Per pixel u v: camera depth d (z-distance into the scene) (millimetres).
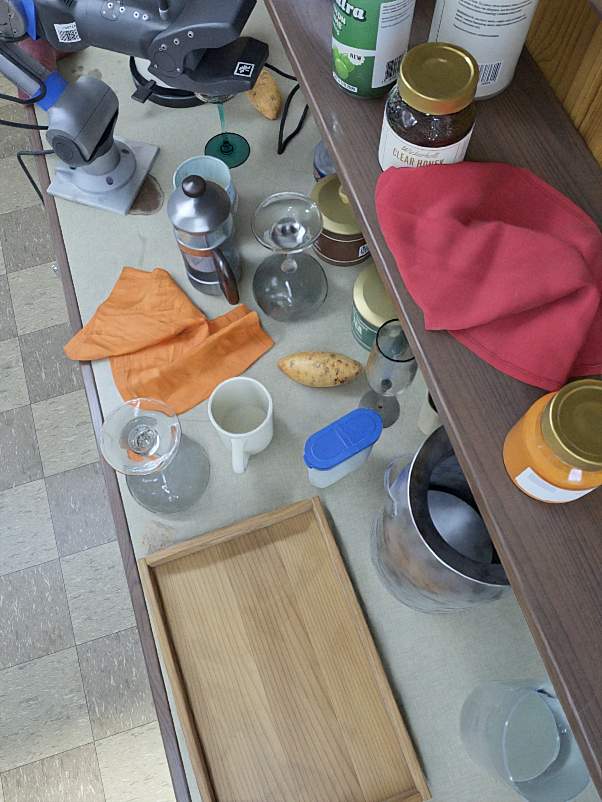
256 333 950
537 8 584
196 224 819
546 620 430
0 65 870
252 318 917
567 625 429
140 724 1585
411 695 780
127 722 1587
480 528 847
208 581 821
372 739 755
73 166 959
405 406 911
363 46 529
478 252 504
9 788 1538
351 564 835
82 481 1802
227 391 846
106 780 1543
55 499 1785
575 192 551
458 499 861
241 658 788
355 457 801
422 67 475
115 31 739
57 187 1037
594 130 564
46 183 1053
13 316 1988
